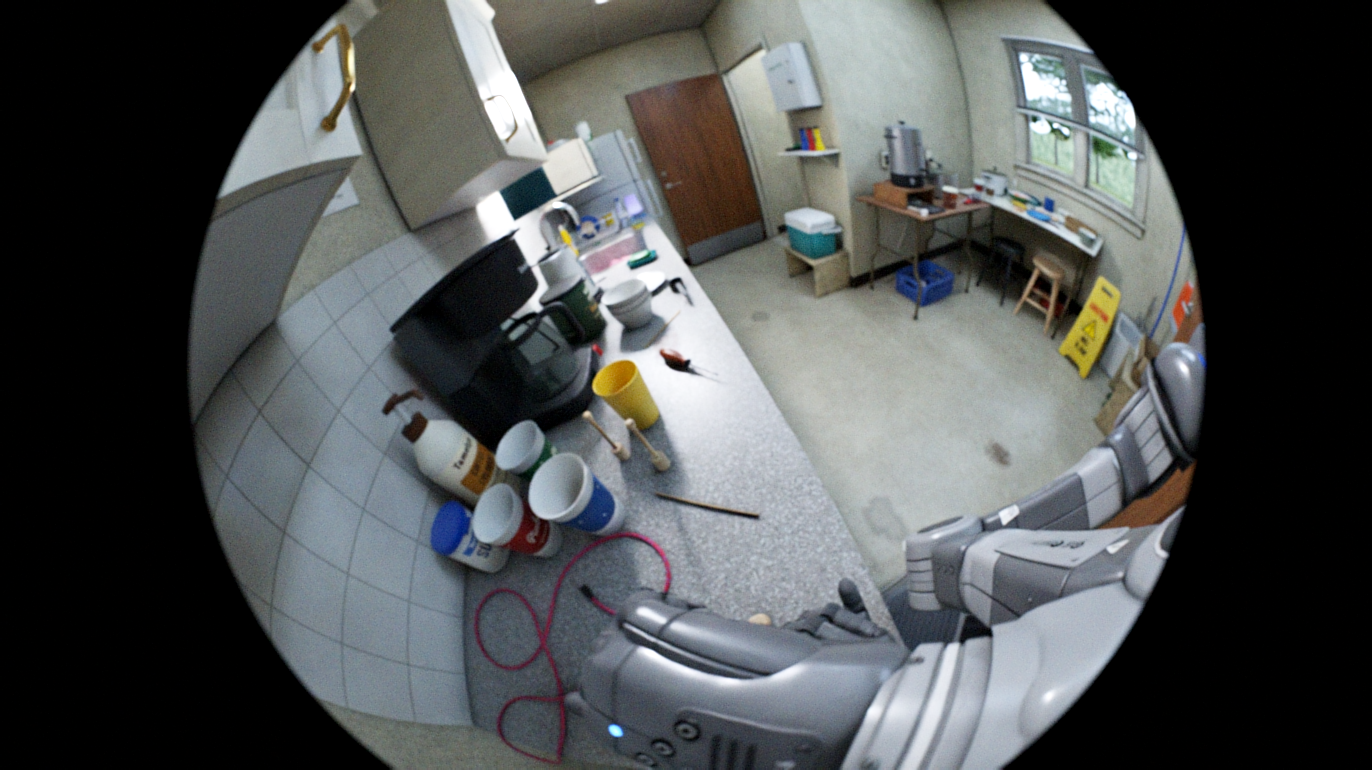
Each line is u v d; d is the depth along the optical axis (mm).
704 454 389
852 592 157
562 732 116
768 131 2421
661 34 1519
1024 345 1078
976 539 124
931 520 809
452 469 312
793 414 1432
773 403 415
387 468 267
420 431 289
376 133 225
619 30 1246
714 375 496
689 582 266
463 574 309
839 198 1648
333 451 172
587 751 98
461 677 154
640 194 2045
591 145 1686
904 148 996
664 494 355
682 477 373
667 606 75
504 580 302
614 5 842
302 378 139
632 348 637
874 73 964
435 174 378
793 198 2985
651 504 355
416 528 271
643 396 421
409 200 382
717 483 352
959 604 104
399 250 388
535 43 967
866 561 817
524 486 435
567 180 1342
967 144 1286
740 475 350
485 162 413
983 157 1240
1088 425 538
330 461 161
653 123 2105
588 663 58
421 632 159
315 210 72
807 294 2148
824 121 1296
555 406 497
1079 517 69
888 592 567
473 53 255
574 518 269
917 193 1270
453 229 607
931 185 1236
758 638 56
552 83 1632
